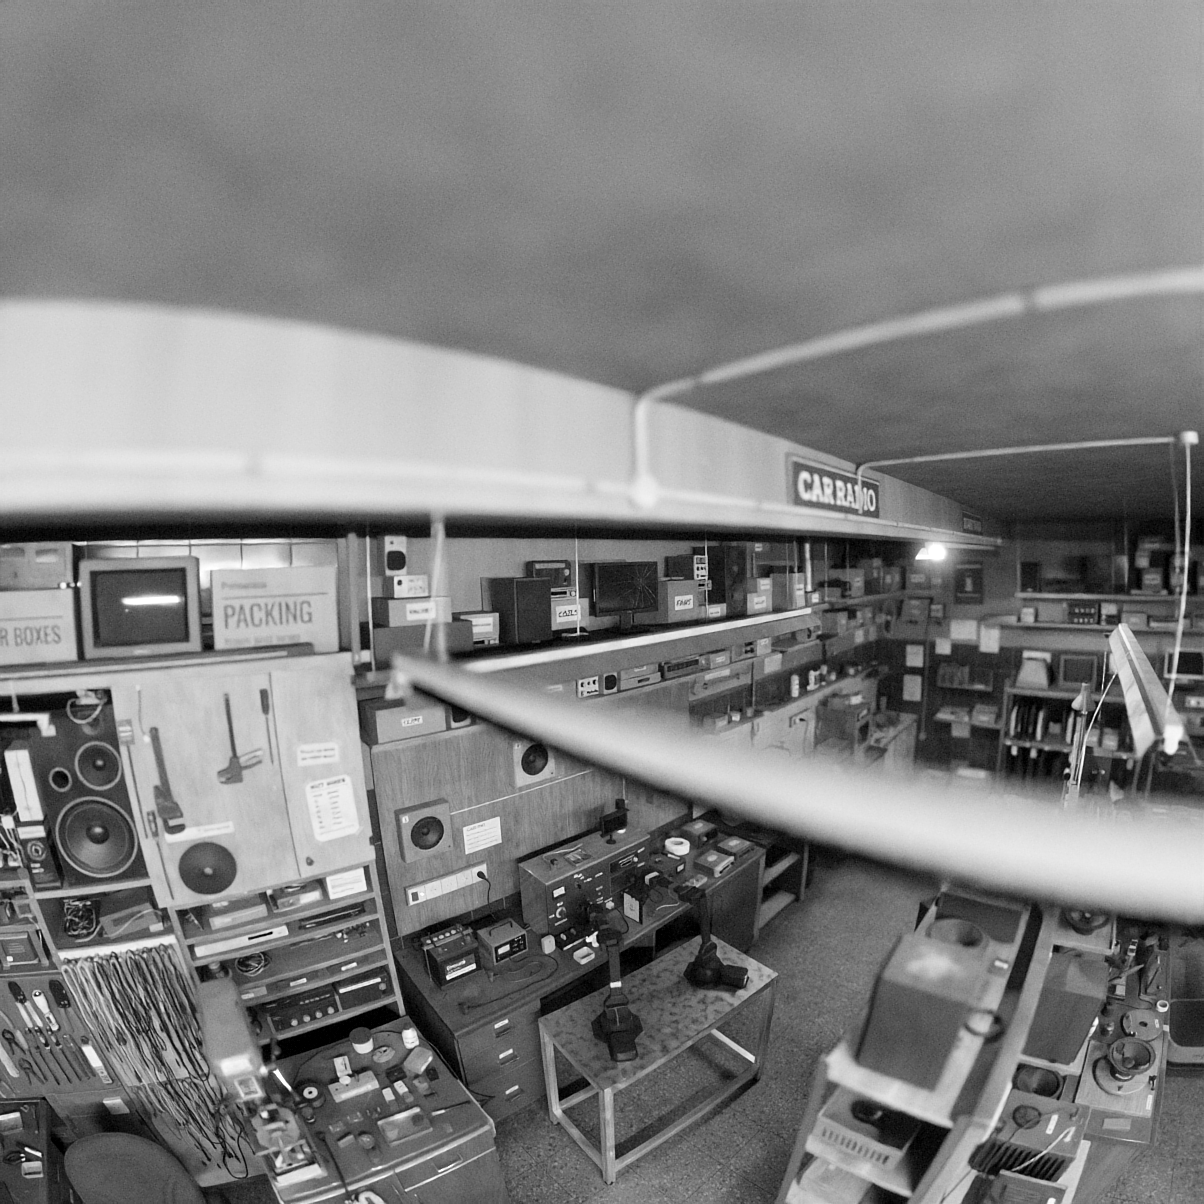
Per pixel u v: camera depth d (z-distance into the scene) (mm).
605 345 796
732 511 1273
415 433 752
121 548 1529
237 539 1827
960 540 2994
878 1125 944
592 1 217
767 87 285
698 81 285
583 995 2880
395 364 725
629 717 541
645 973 2177
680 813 3561
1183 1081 1016
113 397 477
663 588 3003
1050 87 212
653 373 929
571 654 1878
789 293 610
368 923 1914
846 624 4751
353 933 1839
